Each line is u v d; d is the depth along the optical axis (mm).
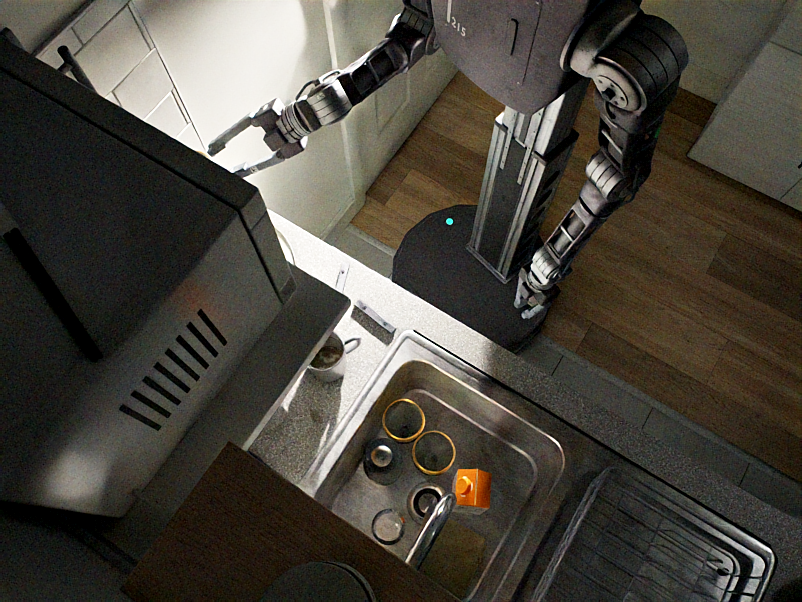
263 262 721
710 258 2400
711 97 2639
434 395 1470
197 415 775
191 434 793
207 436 792
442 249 2132
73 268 588
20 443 531
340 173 2186
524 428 1311
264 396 809
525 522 1276
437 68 2482
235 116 1491
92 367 554
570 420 1283
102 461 632
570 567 1189
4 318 571
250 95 1500
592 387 2226
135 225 603
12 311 573
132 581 646
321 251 1420
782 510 2079
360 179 2323
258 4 1358
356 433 1278
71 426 553
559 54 952
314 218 2192
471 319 2043
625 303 2338
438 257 2122
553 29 919
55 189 618
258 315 778
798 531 1207
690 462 1252
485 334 2025
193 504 672
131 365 586
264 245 694
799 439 2160
